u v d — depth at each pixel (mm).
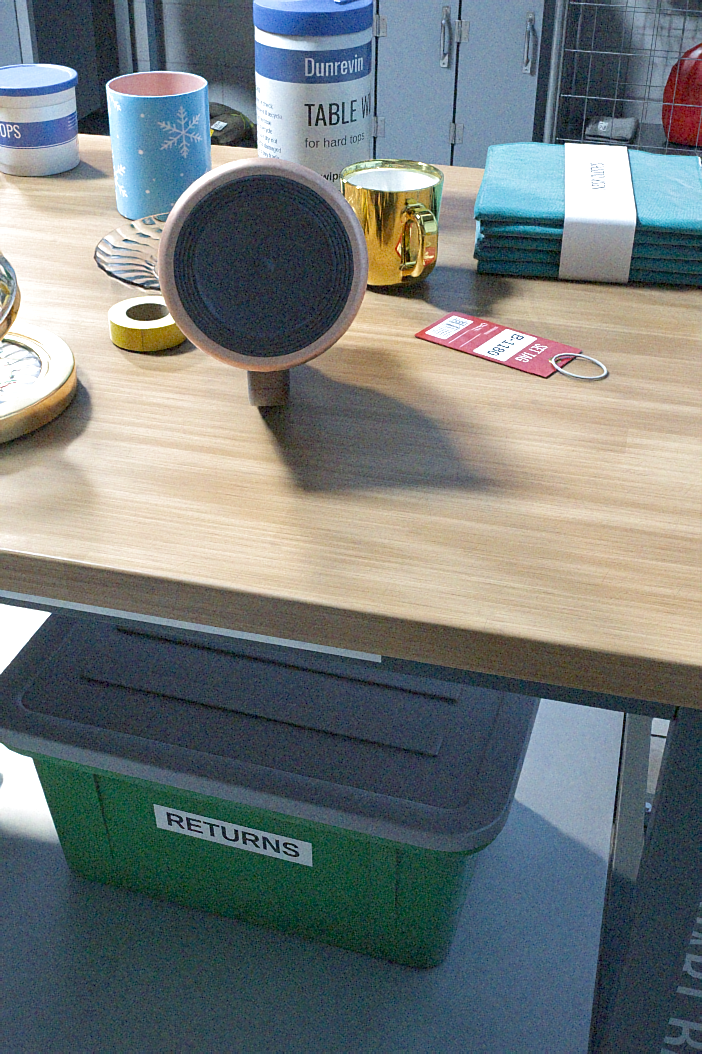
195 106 1146
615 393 907
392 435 851
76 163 1334
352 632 698
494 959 1227
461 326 997
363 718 1164
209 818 1166
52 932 1248
